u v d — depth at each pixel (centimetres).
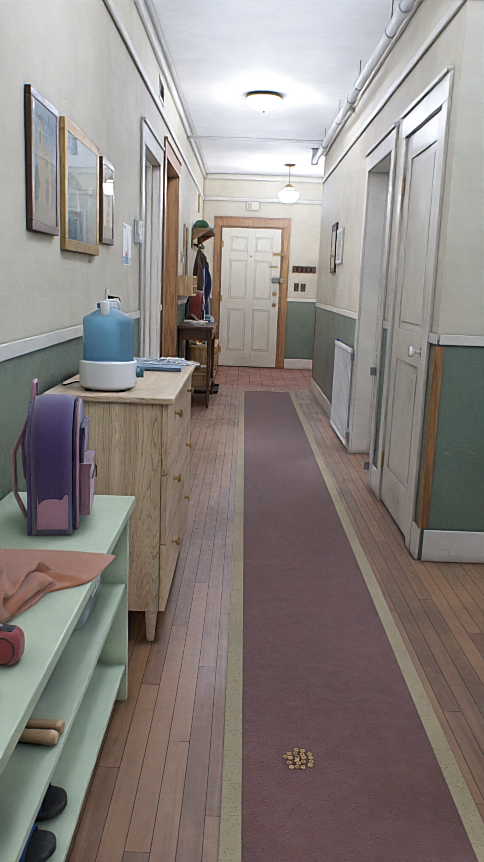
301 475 491.4
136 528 249.1
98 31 310.9
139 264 455.7
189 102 649.6
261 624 274.1
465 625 281.0
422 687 235.0
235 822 173.0
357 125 598.7
